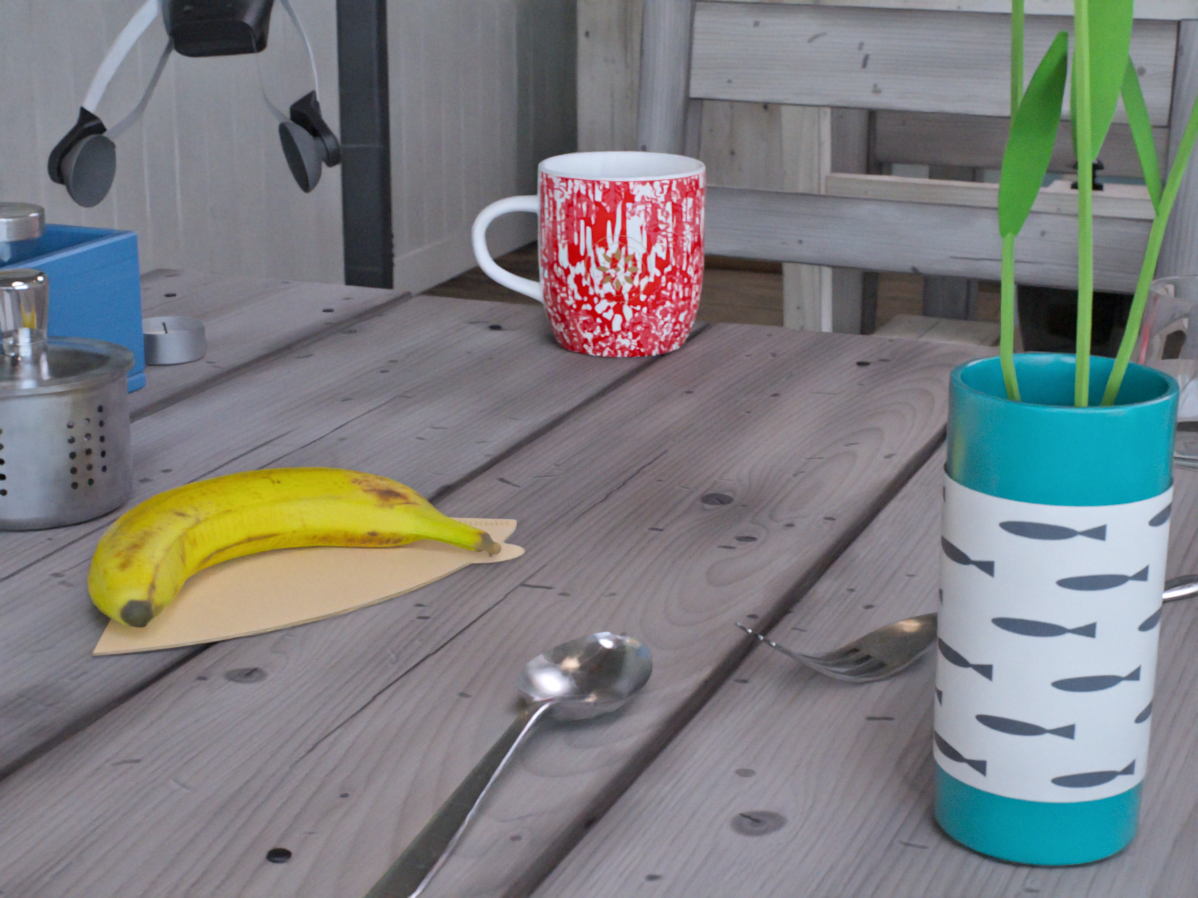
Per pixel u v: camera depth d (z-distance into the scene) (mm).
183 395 1028
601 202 1066
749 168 4875
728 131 4870
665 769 630
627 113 4946
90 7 3519
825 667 692
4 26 3316
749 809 605
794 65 1539
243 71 3981
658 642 725
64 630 736
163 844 584
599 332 1089
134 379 1023
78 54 3502
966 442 552
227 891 559
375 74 1867
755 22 1546
